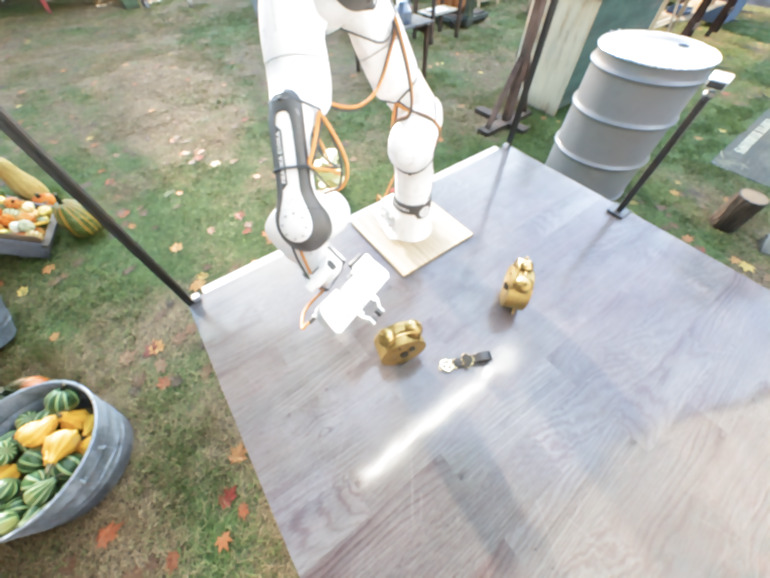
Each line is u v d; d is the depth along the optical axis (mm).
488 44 4212
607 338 792
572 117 1995
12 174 2112
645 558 538
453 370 749
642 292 875
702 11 3665
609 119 1785
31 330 1631
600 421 674
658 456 632
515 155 1298
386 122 2943
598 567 532
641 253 963
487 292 883
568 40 2541
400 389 723
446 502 593
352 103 3196
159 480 1223
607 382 725
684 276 907
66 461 1080
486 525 571
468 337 800
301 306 865
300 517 582
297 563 543
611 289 883
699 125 2814
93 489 1118
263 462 638
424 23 3002
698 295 866
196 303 876
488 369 749
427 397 712
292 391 724
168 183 2416
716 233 2003
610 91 1711
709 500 585
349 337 806
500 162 1268
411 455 642
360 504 593
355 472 625
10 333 1563
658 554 540
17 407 1206
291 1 452
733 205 1912
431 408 697
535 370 745
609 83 1698
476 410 693
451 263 950
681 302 853
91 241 2033
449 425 675
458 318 834
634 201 2202
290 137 476
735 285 884
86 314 1700
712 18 4547
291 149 479
